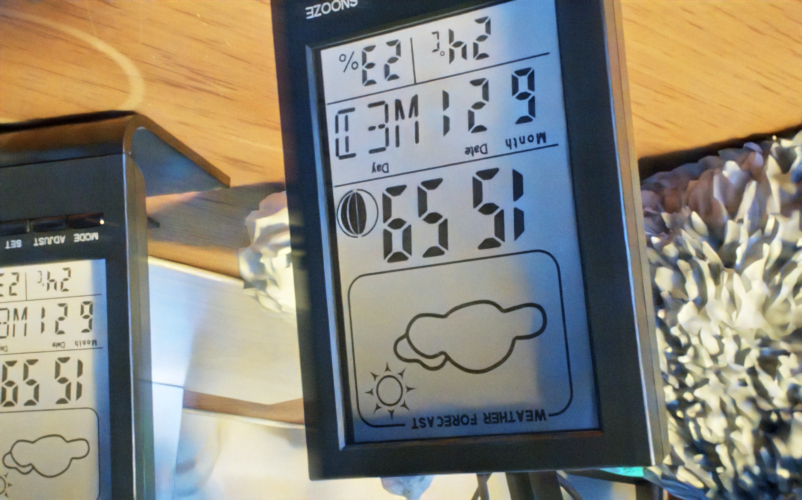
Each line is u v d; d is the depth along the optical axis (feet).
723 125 1.221
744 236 1.206
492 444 0.685
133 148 1.286
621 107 0.669
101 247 1.194
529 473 2.362
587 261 0.661
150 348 1.215
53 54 1.122
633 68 1.108
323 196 0.752
